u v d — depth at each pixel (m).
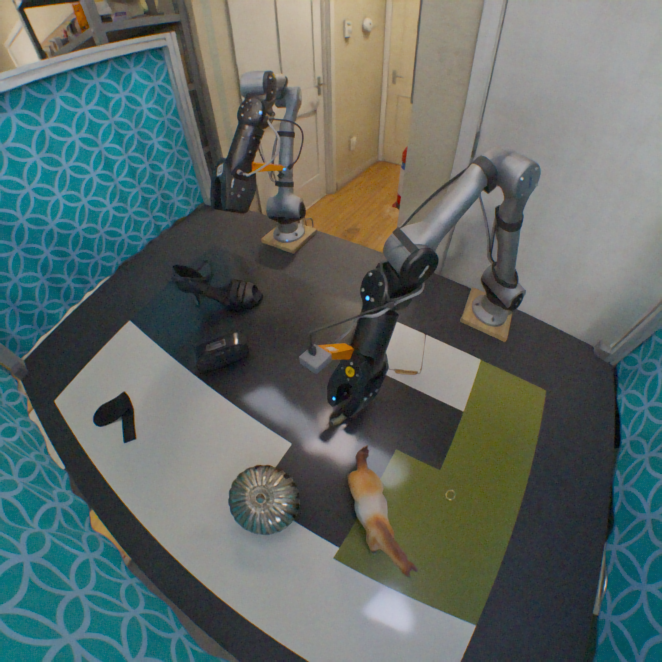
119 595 0.294
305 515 0.472
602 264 0.780
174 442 0.551
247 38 1.123
